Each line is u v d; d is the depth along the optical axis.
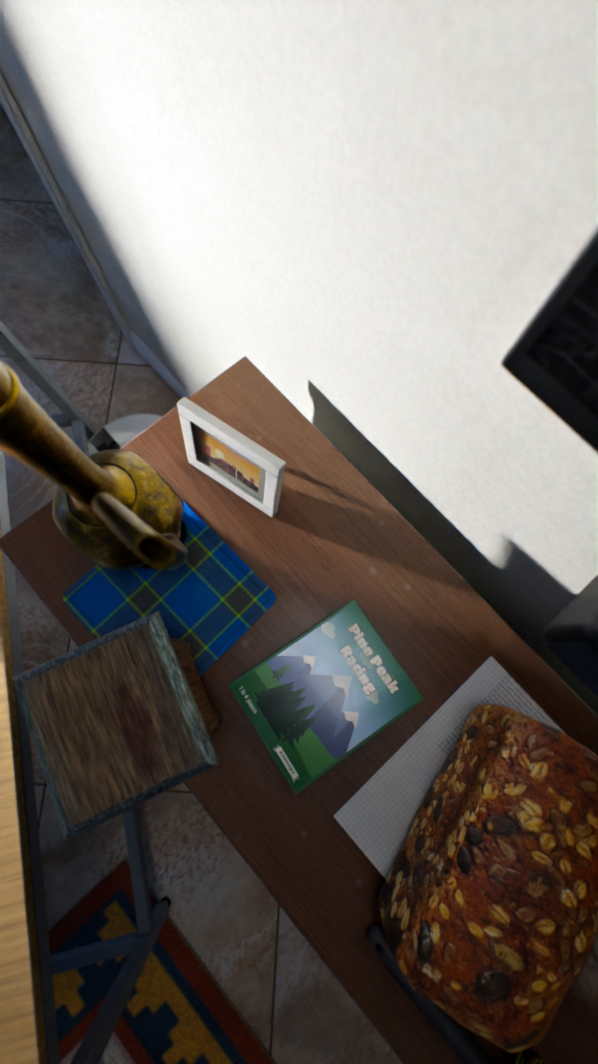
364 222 0.314
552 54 0.180
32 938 0.523
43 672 0.319
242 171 0.381
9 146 1.412
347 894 0.411
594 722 0.451
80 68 0.474
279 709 0.433
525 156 0.211
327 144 0.294
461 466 0.425
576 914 0.303
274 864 0.415
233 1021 0.912
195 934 0.949
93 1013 0.909
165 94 0.391
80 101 0.525
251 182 0.381
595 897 0.309
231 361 0.732
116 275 0.926
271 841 0.419
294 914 0.406
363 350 0.421
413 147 0.250
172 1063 0.894
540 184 0.214
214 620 0.461
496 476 0.393
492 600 0.574
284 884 0.412
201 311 0.683
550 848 0.313
